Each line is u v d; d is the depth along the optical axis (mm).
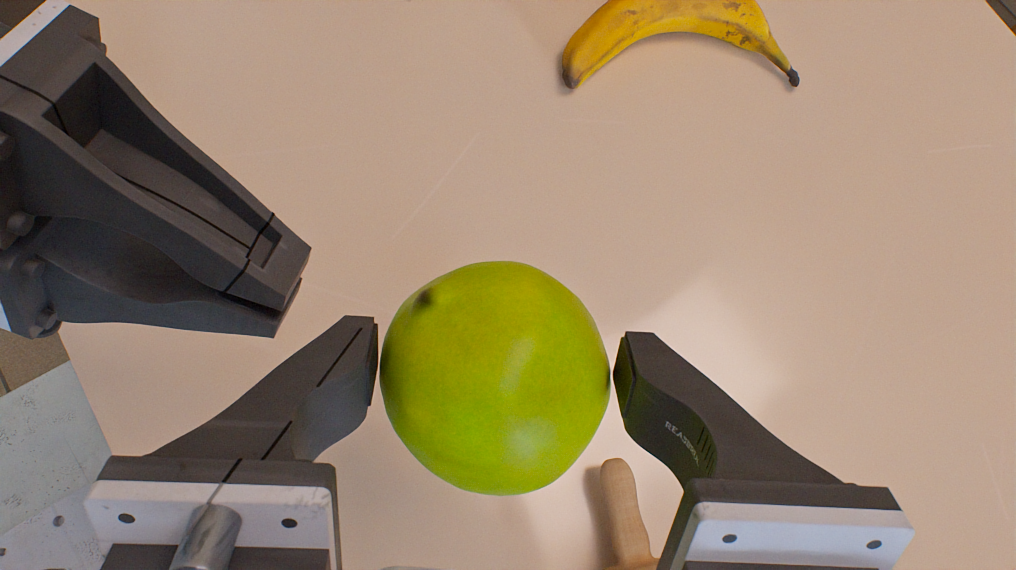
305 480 134
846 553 142
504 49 455
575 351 191
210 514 127
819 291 427
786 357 412
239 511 130
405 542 356
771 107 465
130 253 209
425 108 435
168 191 182
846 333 421
